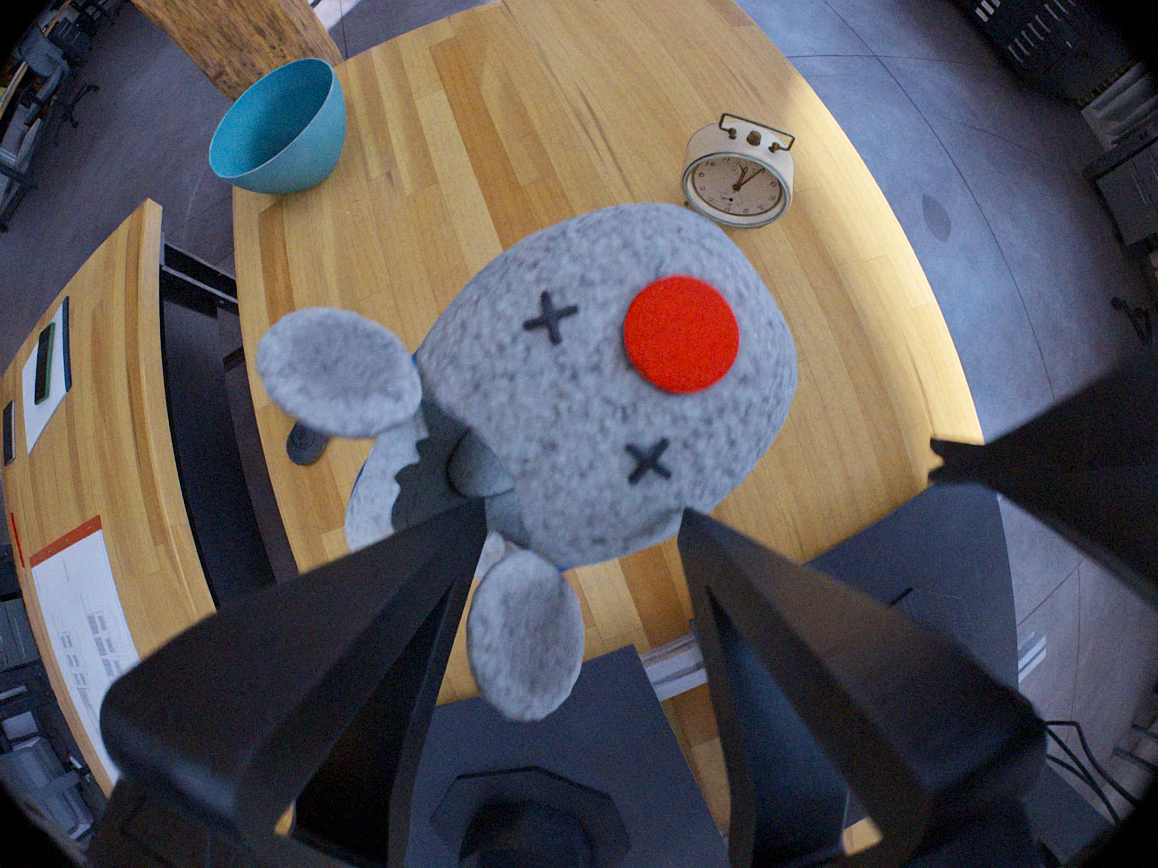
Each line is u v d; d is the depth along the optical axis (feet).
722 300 0.275
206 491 2.115
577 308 0.281
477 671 0.245
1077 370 3.677
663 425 0.286
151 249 1.736
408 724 0.195
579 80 1.576
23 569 1.595
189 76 4.776
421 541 0.233
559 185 1.541
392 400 0.278
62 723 4.089
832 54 4.132
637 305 0.273
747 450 0.307
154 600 1.525
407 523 0.507
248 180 1.235
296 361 0.251
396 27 4.466
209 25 1.515
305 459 1.428
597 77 1.574
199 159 4.512
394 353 0.307
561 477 0.303
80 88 5.461
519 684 0.260
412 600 0.198
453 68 1.615
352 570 0.192
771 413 0.301
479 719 1.278
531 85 1.585
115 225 4.584
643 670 1.267
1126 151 2.570
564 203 1.535
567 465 0.299
